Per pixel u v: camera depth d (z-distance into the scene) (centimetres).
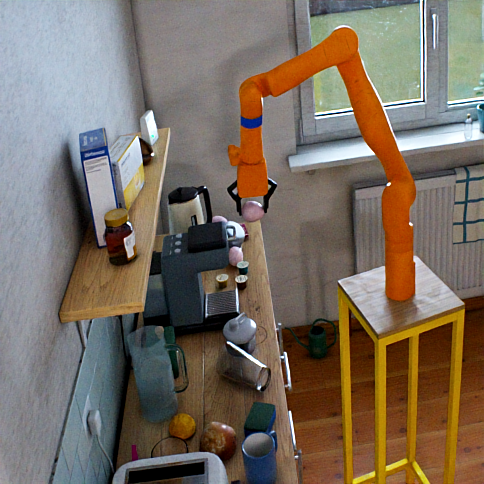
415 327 194.1
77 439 136.7
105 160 151.0
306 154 318.7
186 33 296.5
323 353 340.4
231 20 295.5
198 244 197.8
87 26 192.2
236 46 299.9
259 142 198.5
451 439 215.9
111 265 150.3
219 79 305.1
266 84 191.4
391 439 285.8
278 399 177.9
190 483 129.4
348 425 237.8
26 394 111.2
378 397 199.0
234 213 330.2
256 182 204.4
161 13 292.6
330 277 346.5
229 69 303.6
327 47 184.7
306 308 352.6
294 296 349.5
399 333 192.9
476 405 295.1
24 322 114.4
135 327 224.8
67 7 168.8
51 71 148.2
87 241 162.3
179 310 204.4
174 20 294.0
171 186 323.1
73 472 130.8
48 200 136.9
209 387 185.9
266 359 193.4
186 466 134.4
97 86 199.6
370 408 304.4
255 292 224.9
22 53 127.4
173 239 207.2
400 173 195.6
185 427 168.4
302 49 310.2
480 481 258.0
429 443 280.3
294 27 308.2
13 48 122.0
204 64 302.1
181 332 207.3
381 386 197.7
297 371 334.5
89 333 157.6
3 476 43.6
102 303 136.8
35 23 138.1
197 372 192.3
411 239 197.3
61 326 137.1
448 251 334.1
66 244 147.8
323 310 353.7
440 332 344.8
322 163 308.6
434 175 321.4
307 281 346.6
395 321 194.7
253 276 233.9
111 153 174.2
